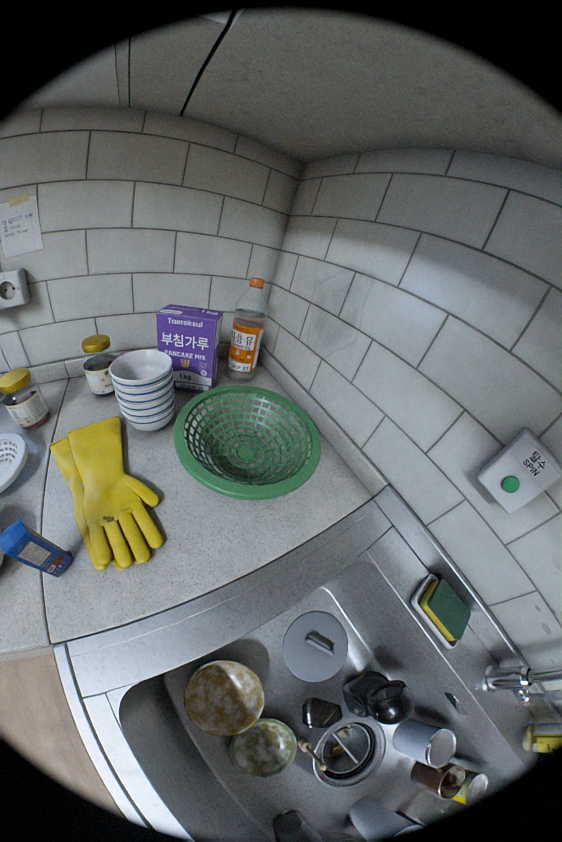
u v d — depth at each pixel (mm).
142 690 153
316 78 83
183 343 411
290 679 277
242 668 264
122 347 467
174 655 165
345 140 207
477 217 157
